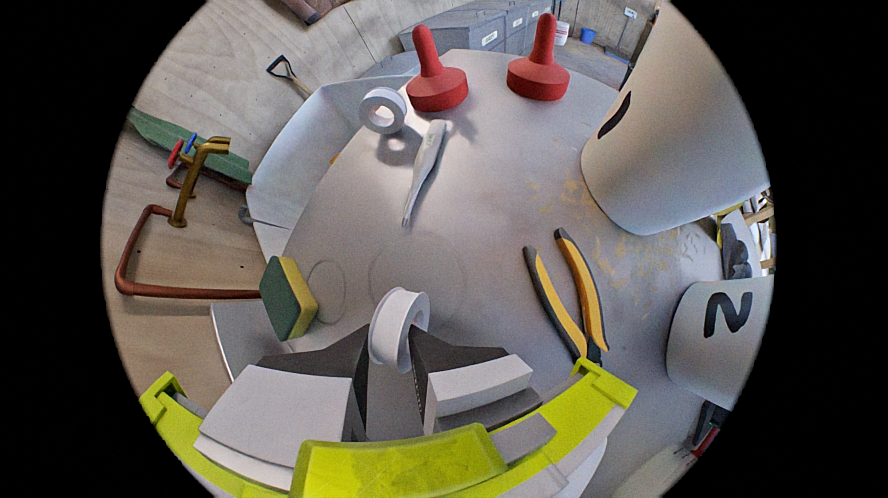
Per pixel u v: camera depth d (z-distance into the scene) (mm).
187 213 146
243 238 272
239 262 215
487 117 150
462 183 142
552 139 128
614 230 101
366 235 156
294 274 160
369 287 145
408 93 156
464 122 156
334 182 186
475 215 134
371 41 656
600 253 102
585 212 111
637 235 93
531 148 132
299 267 176
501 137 142
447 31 553
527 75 121
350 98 436
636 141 51
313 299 155
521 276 116
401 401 117
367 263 150
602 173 89
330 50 537
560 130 128
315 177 657
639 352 74
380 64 705
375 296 142
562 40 1112
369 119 153
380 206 158
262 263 270
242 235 276
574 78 134
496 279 120
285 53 373
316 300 159
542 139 131
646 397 57
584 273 93
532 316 108
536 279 102
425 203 147
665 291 75
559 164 123
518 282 116
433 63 125
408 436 107
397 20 624
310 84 609
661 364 60
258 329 141
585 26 905
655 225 68
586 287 91
